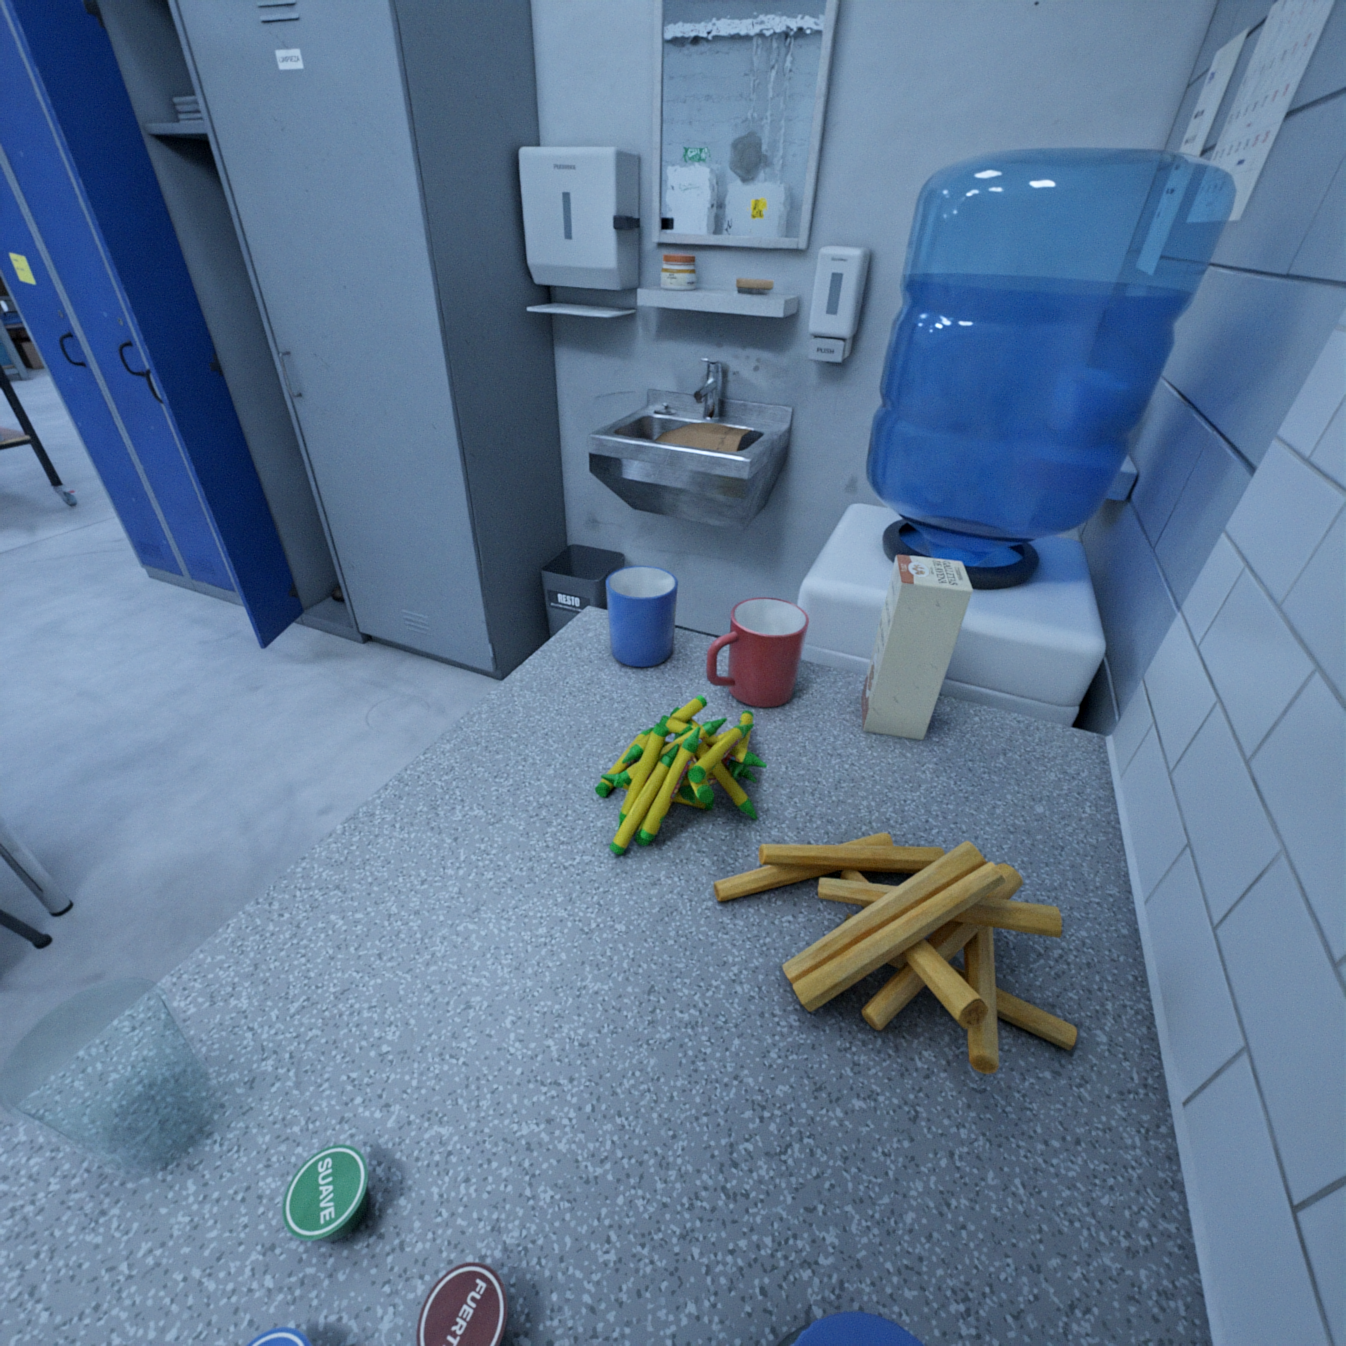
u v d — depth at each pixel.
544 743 0.631
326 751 1.919
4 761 1.845
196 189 1.787
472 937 0.460
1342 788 0.323
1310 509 0.417
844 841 0.542
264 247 1.659
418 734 1.993
